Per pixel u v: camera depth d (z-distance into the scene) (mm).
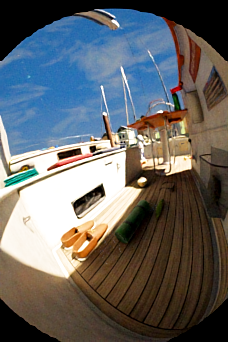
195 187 645
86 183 672
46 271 149
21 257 88
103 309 151
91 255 381
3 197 100
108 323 102
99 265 325
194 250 246
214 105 189
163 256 290
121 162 1059
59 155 1357
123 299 180
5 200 136
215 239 227
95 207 739
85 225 533
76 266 327
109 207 775
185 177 880
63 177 529
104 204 827
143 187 966
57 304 67
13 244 87
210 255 185
